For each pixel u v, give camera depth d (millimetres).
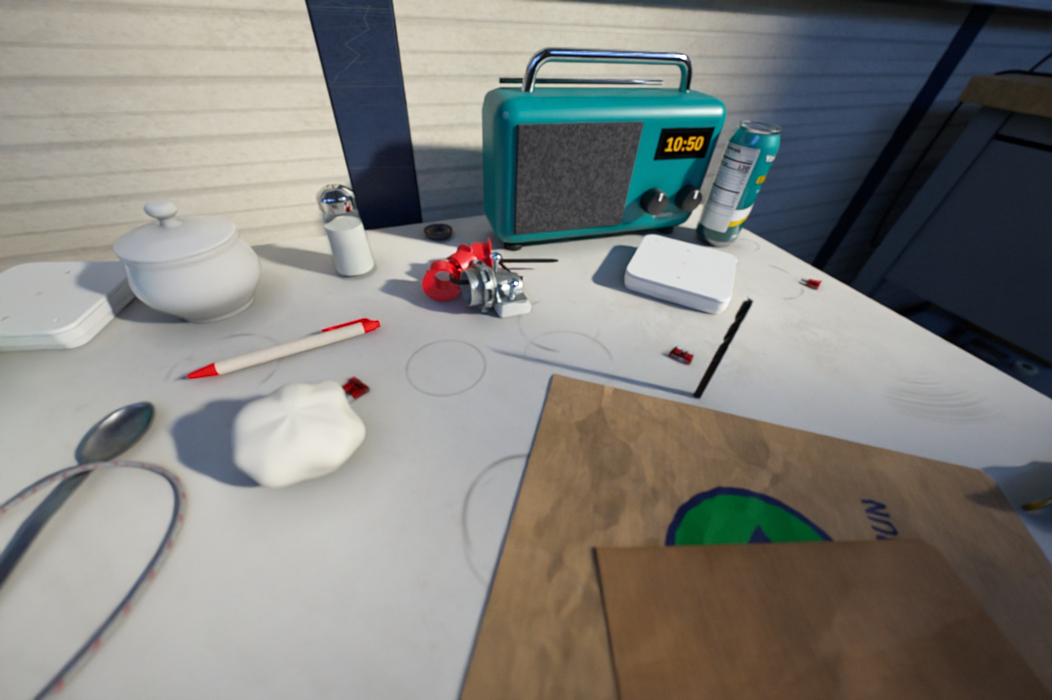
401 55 409
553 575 199
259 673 166
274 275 388
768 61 597
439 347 323
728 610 191
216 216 327
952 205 785
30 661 165
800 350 345
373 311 354
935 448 273
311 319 341
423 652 174
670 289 379
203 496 221
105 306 318
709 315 377
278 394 218
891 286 1405
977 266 774
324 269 400
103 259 416
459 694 164
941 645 185
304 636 176
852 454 264
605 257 451
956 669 178
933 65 754
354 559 201
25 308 302
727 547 212
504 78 384
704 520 225
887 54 686
